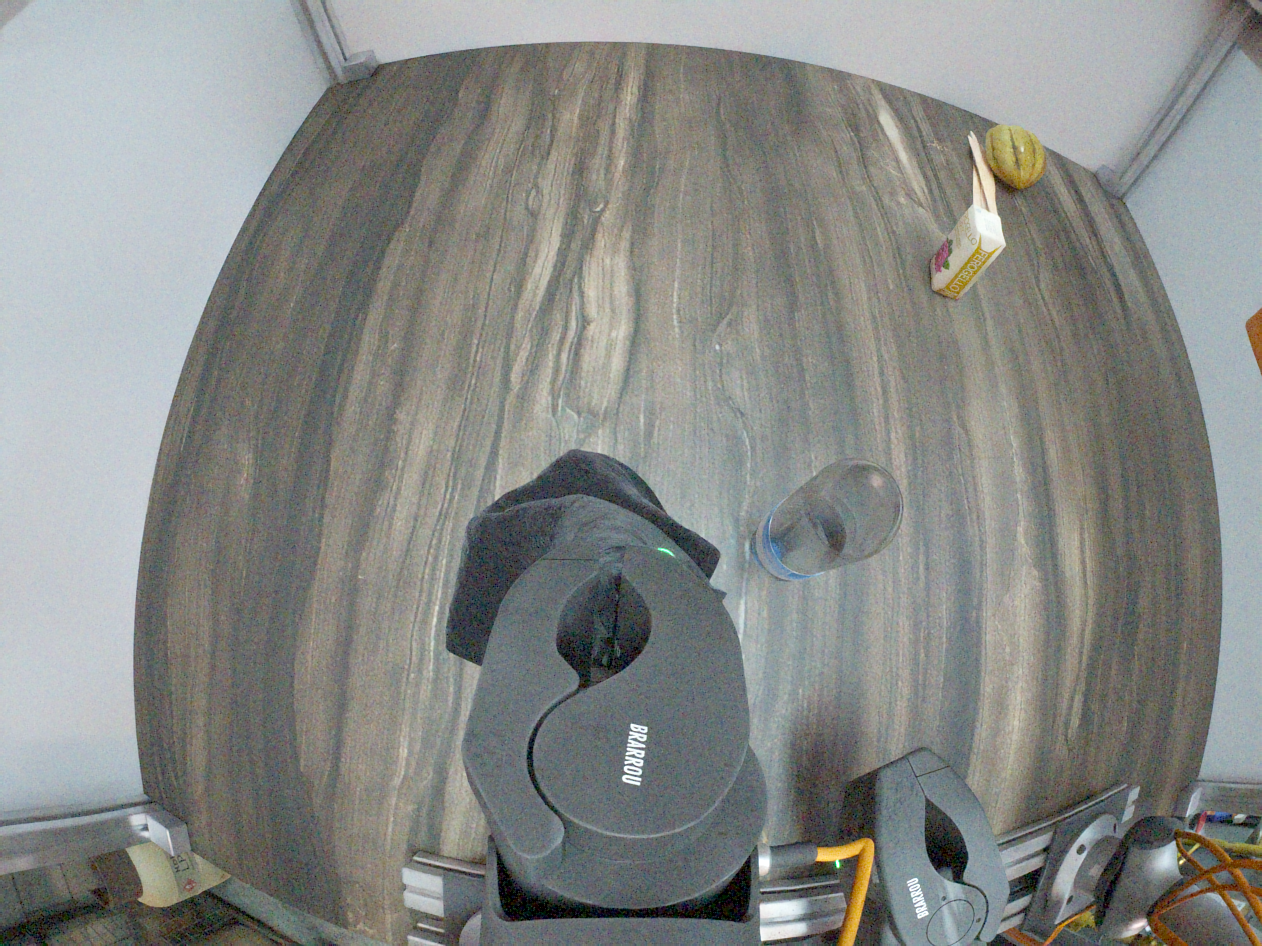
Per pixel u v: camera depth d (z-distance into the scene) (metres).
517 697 0.115
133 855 0.527
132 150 0.273
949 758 0.344
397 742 0.355
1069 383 0.436
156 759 0.331
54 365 0.251
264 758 0.344
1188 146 0.308
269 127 0.489
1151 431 0.422
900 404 0.427
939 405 0.427
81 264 0.259
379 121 0.542
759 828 0.098
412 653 0.375
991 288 0.466
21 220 0.156
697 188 0.492
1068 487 0.405
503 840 0.085
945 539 0.395
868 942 0.166
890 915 0.156
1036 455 0.414
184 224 0.397
